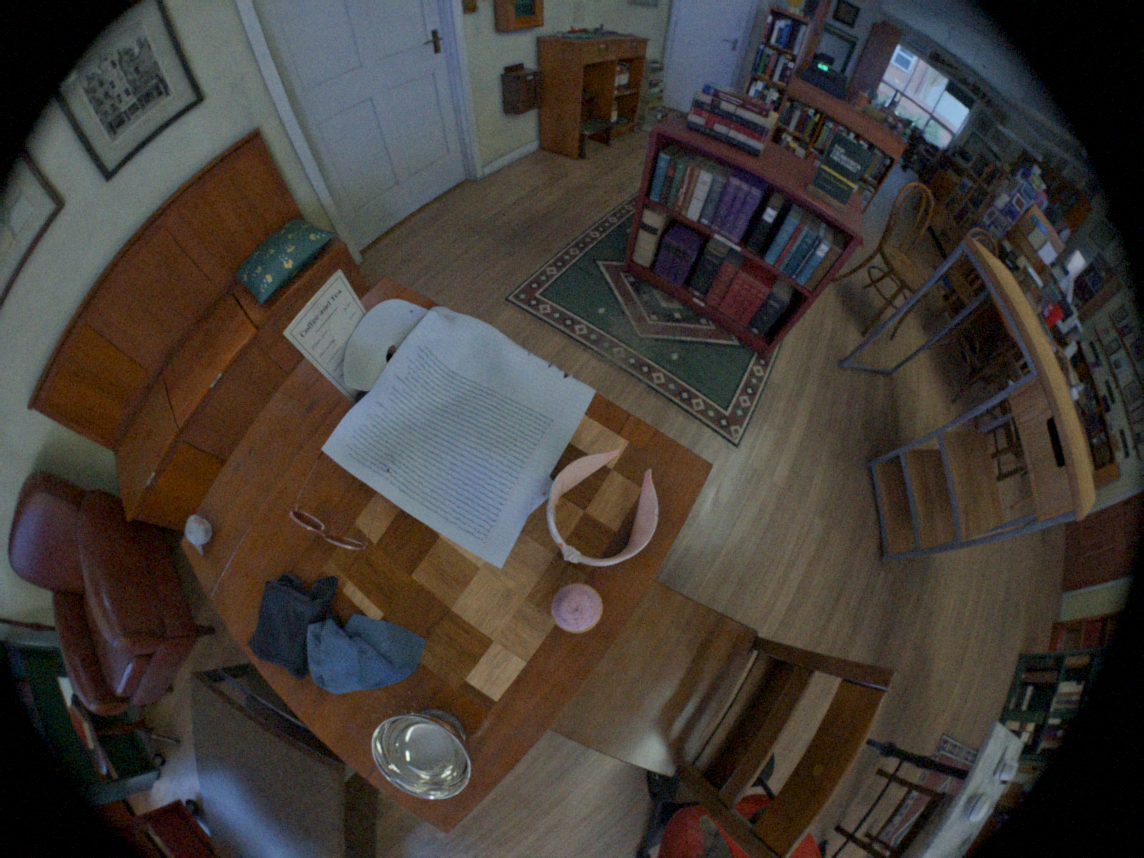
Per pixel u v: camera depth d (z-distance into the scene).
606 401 0.517
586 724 0.553
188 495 0.955
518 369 0.533
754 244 1.052
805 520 1.152
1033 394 0.375
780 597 1.043
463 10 0.914
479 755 0.324
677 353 1.425
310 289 1.103
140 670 0.479
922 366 1.481
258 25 0.374
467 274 1.602
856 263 1.816
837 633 0.962
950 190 1.797
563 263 1.623
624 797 0.765
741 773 0.376
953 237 1.917
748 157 0.845
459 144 1.719
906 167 3.330
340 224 1.400
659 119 2.264
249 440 0.487
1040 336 0.383
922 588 0.980
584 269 1.607
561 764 0.831
